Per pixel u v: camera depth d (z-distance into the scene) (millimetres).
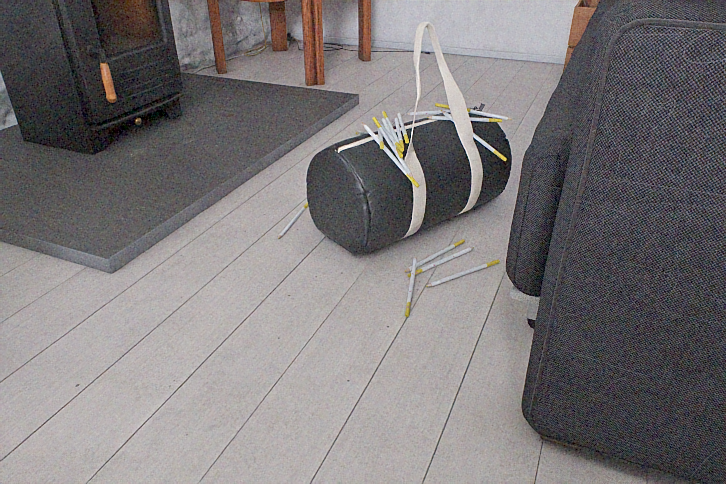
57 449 827
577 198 606
